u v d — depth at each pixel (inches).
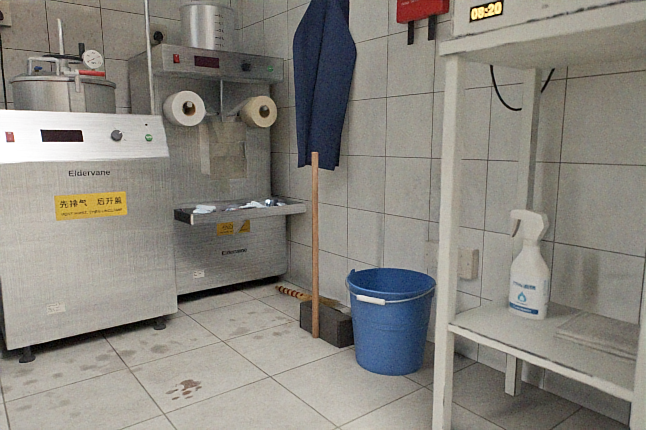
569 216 46.07
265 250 81.51
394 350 52.03
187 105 70.30
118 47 80.71
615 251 43.15
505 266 52.02
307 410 46.13
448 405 41.61
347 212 72.41
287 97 82.27
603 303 44.39
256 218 79.66
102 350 59.49
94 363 56.06
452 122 37.64
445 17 55.13
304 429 43.13
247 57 75.11
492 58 38.29
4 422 44.56
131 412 45.96
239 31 93.25
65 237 56.12
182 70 69.15
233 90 79.44
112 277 59.89
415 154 60.63
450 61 37.26
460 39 35.68
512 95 49.51
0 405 47.40
